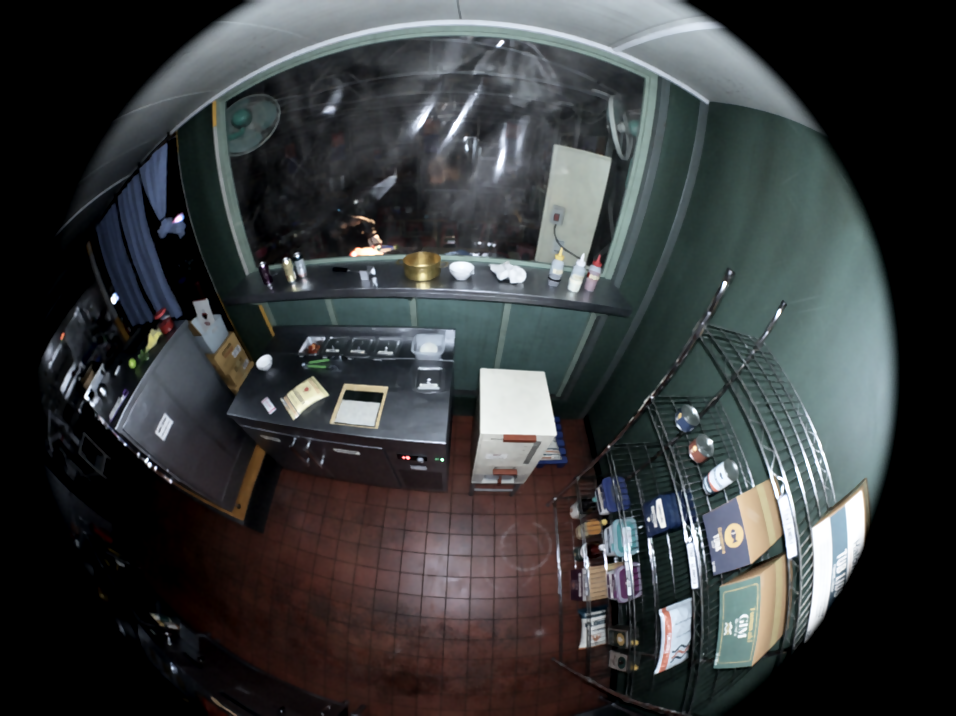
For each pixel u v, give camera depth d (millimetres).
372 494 1746
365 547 1479
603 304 1116
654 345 1318
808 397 342
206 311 1379
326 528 1527
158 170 476
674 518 678
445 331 1545
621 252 1179
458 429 2162
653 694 360
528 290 1138
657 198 896
